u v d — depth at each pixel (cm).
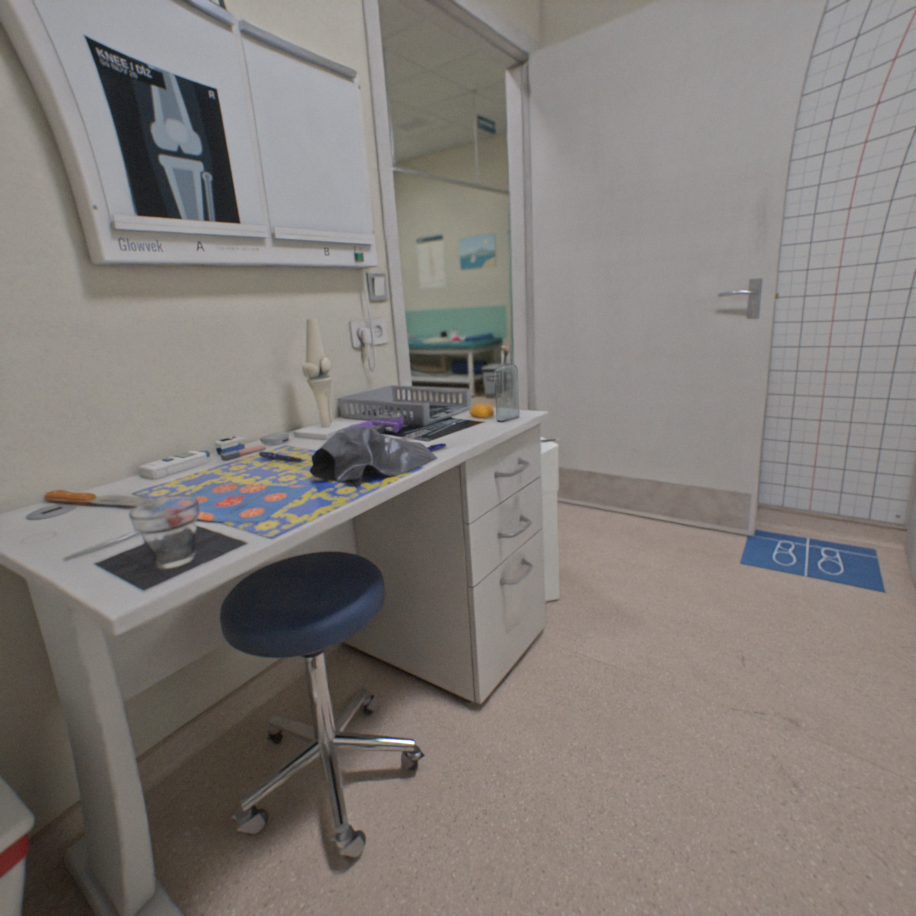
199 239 121.2
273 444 138.3
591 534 244.4
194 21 116.6
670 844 108.8
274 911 102.8
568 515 266.4
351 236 155.8
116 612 64.3
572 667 160.0
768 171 197.2
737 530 235.1
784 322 219.8
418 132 553.2
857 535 224.2
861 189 197.4
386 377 184.8
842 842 111.0
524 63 243.5
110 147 105.3
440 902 101.2
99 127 103.8
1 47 100.0
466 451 121.9
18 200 100.4
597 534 244.1
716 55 198.3
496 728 139.6
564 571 213.8
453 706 148.0
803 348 218.3
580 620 182.0
